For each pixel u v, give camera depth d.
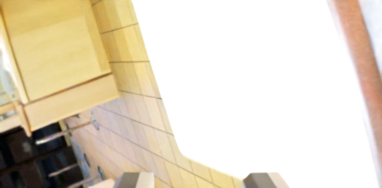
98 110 5.560
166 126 3.388
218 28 0.711
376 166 0.460
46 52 3.959
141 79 3.521
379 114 0.442
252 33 0.630
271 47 0.601
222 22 0.693
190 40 0.819
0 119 4.354
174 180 3.721
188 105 0.940
